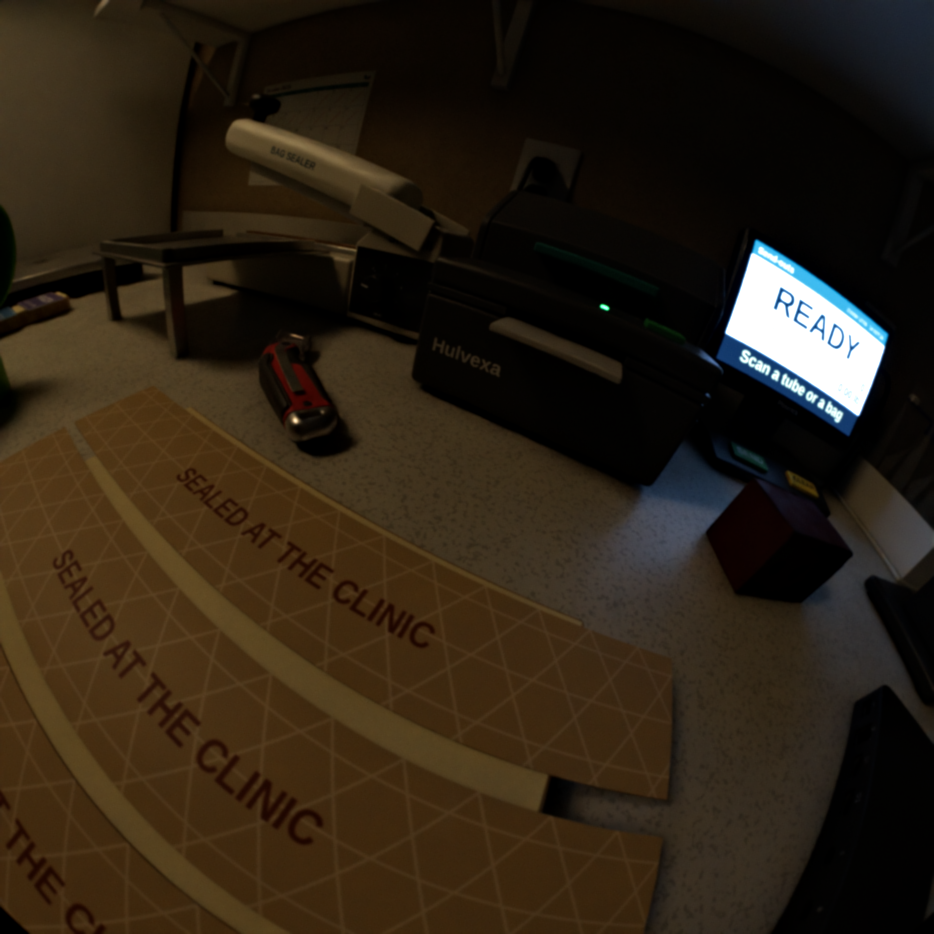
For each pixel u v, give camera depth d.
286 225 0.500
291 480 0.119
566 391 0.202
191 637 0.062
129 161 0.383
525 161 0.365
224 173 0.495
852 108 0.144
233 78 0.361
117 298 0.220
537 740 0.066
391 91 0.354
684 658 0.113
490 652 0.085
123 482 0.088
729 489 0.255
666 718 0.073
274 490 0.111
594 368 0.164
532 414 0.219
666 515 0.198
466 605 0.096
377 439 0.188
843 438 0.271
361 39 0.309
